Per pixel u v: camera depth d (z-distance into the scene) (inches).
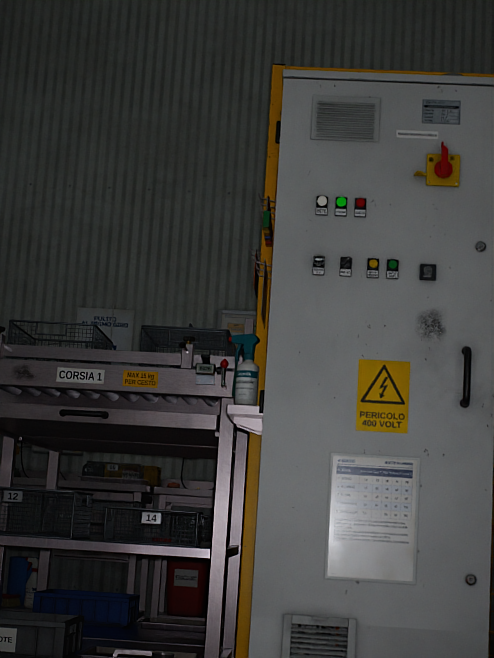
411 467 112.45
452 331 114.62
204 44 286.16
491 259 115.68
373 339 114.89
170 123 283.15
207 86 284.05
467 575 110.31
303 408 114.06
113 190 280.86
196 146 281.74
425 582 110.57
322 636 109.78
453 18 283.94
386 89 119.33
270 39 285.32
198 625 195.28
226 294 274.96
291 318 115.68
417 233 116.53
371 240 116.65
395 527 111.53
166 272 276.70
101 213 279.90
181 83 284.74
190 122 282.94
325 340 115.12
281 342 115.31
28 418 141.23
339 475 112.67
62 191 281.28
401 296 115.50
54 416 141.10
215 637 135.29
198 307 274.84
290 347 115.18
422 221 116.72
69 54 287.36
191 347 141.51
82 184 281.33
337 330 115.23
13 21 289.71
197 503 252.89
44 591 192.09
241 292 274.93
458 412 113.21
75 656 144.29
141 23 288.10
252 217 277.85
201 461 268.20
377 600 110.51
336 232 116.98
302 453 113.30
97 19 288.59
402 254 116.23
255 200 278.40
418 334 114.75
